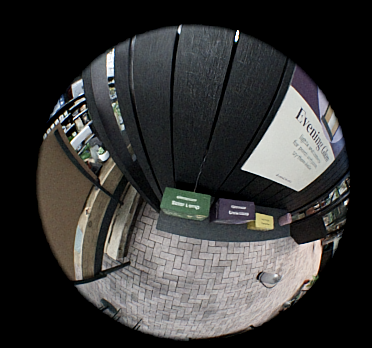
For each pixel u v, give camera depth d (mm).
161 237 1094
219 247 1099
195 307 500
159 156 308
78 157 204
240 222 365
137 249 936
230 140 209
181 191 348
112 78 797
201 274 866
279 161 203
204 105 150
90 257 219
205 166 311
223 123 176
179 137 232
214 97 131
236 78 84
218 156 263
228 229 409
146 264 844
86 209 376
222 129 190
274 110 106
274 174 252
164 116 183
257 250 1062
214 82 103
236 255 1033
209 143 243
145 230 1103
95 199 376
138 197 1175
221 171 316
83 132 220
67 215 136
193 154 276
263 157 214
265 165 235
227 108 144
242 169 277
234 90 107
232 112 149
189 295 650
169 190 345
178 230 386
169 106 160
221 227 413
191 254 1024
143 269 790
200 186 429
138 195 1190
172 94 142
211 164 297
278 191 333
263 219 373
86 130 235
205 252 1053
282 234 391
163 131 221
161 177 427
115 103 1542
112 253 617
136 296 465
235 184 363
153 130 220
